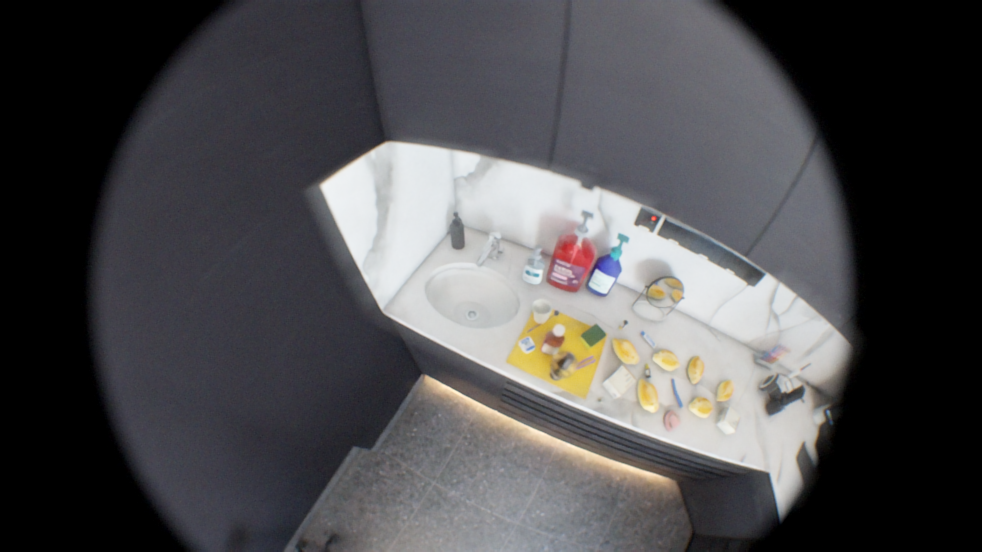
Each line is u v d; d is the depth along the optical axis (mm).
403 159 819
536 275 1083
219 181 345
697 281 865
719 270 766
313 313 741
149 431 298
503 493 1379
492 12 322
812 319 522
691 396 790
